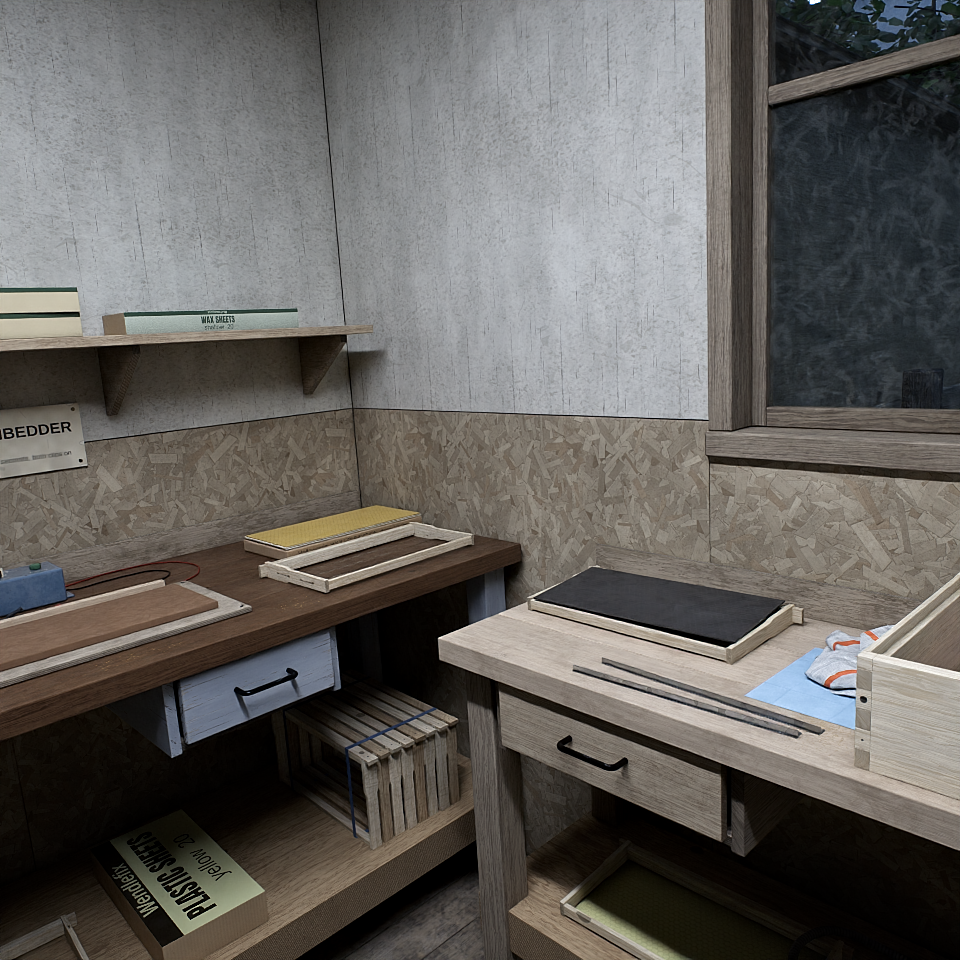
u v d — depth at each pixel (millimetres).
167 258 1999
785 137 2168
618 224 1650
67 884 1822
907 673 923
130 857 1792
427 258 2079
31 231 1783
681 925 1498
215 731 1459
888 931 1493
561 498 1889
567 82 1680
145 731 1501
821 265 2396
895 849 1456
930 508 1316
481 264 1945
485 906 1601
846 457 1381
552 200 1760
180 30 1972
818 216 2353
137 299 1957
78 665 1364
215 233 2080
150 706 1458
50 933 1639
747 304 1545
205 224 2059
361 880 1782
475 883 2100
